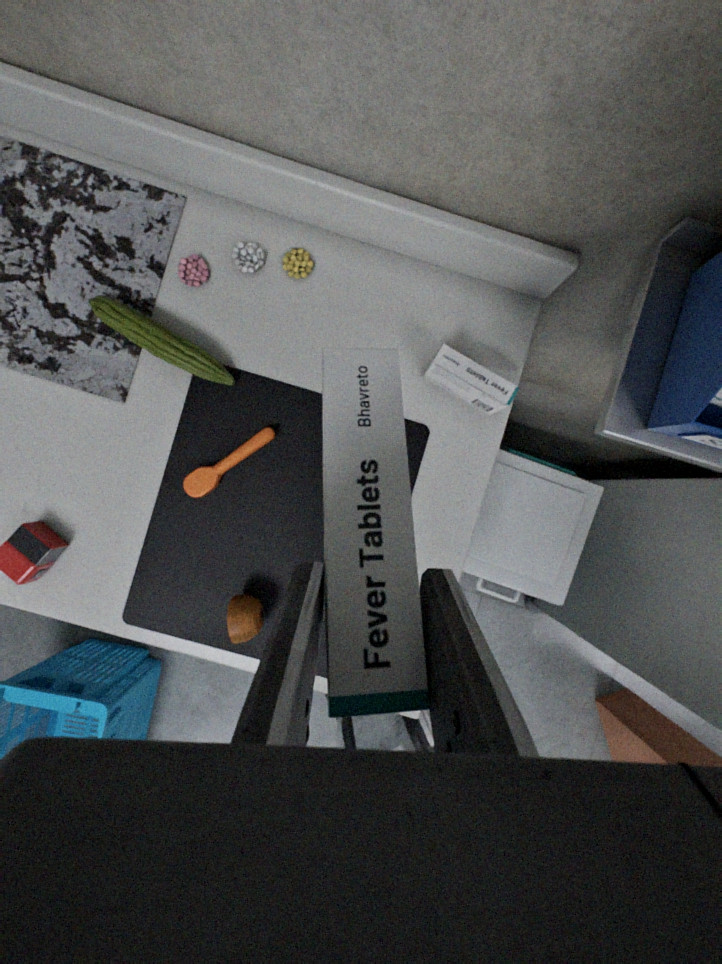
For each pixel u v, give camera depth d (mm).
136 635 454
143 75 349
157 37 312
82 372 446
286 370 457
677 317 339
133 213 447
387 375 110
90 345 446
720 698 624
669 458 993
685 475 1105
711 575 692
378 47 272
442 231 401
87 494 451
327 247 458
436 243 422
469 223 393
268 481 456
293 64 300
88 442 450
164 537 452
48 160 444
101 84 373
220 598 455
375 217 410
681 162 287
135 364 449
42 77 378
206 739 1350
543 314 528
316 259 457
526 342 466
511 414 1017
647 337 338
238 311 455
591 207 345
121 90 372
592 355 597
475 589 1377
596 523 1037
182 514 453
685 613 721
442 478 464
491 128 303
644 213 336
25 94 389
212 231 453
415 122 316
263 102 339
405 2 243
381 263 460
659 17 218
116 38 323
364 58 281
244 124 368
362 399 107
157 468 453
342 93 311
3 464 447
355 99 312
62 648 1332
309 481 457
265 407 455
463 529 465
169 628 453
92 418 450
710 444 322
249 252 445
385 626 89
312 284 457
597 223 360
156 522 452
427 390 463
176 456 452
